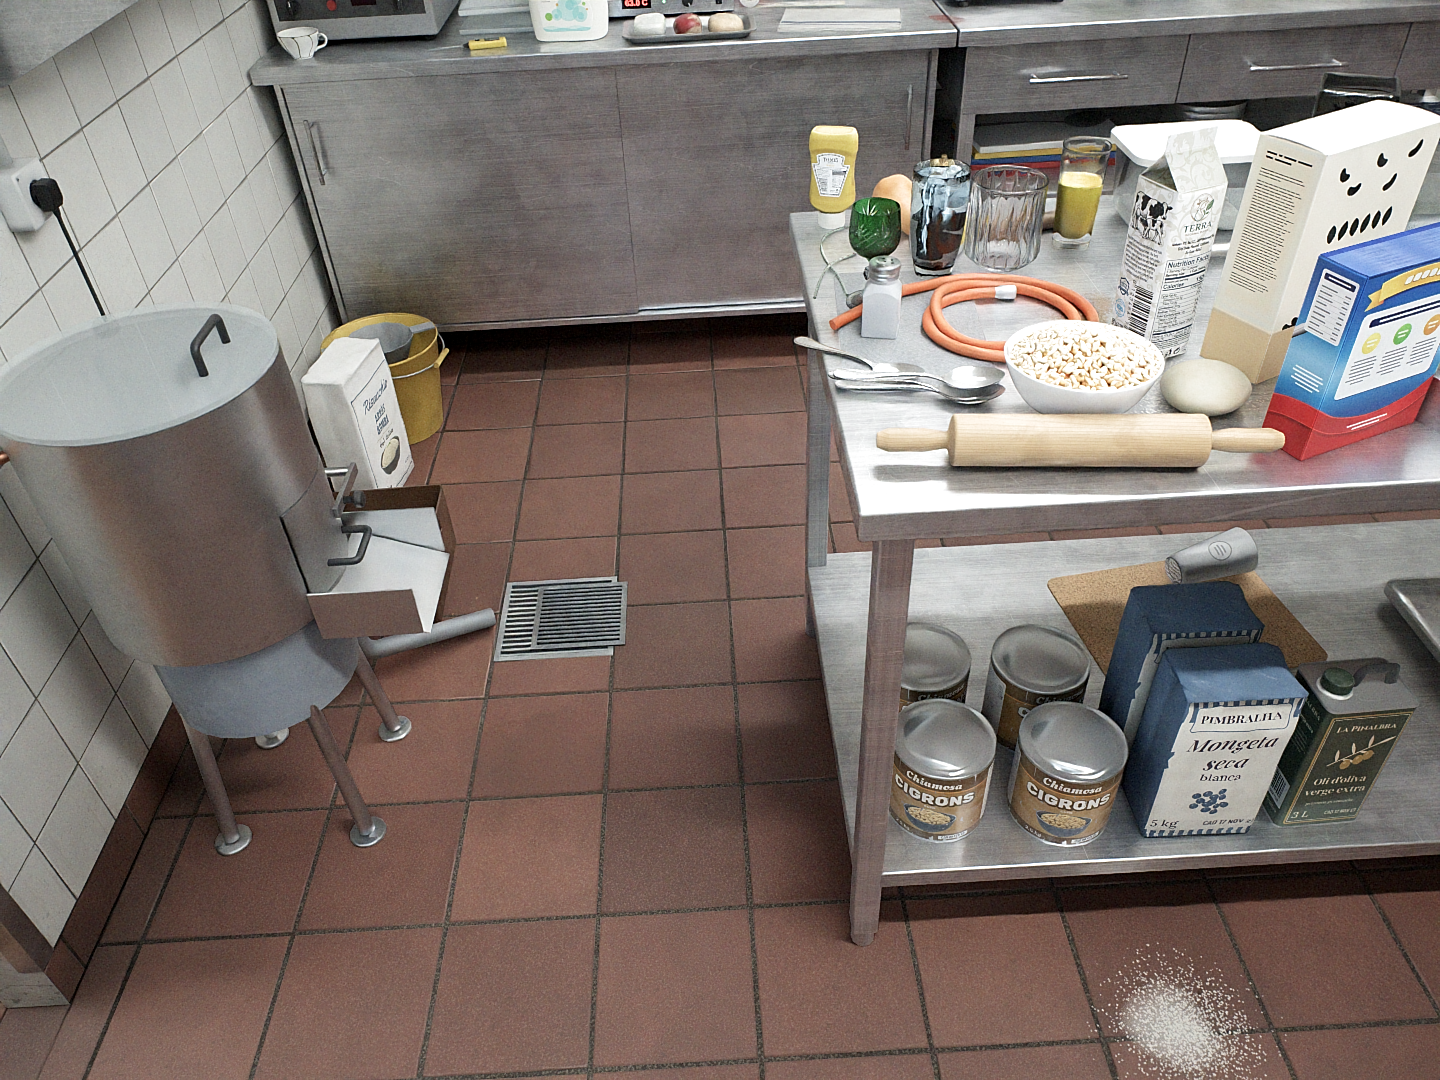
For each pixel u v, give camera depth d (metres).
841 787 1.695
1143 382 1.125
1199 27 2.547
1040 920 1.710
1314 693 1.461
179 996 1.671
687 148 2.754
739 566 2.423
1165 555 2.085
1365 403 1.114
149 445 1.313
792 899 1.758
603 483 2.697
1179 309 1.255
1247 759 1.474
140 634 1.497
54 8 1.530
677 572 2.416
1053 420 1.111
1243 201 1.183
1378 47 2.620
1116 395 1.108
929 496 1.109
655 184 2.810
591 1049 1.581
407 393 2.760
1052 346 1.155
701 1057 1.563
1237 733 1.440
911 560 1.181
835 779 1.948
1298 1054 1.530
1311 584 2.003
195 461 1.355
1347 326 1.030
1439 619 1.899
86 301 1.821
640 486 2.680
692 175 2.799
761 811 1.897
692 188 2.821
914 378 1.261
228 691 1.617
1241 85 2.665
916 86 2.679
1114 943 1.674
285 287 2.701
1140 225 1.225
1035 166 2.960
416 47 2.613
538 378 3.121
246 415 1.388
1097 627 1.934
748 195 2.839
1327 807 1.566
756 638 2.239
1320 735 1.463
